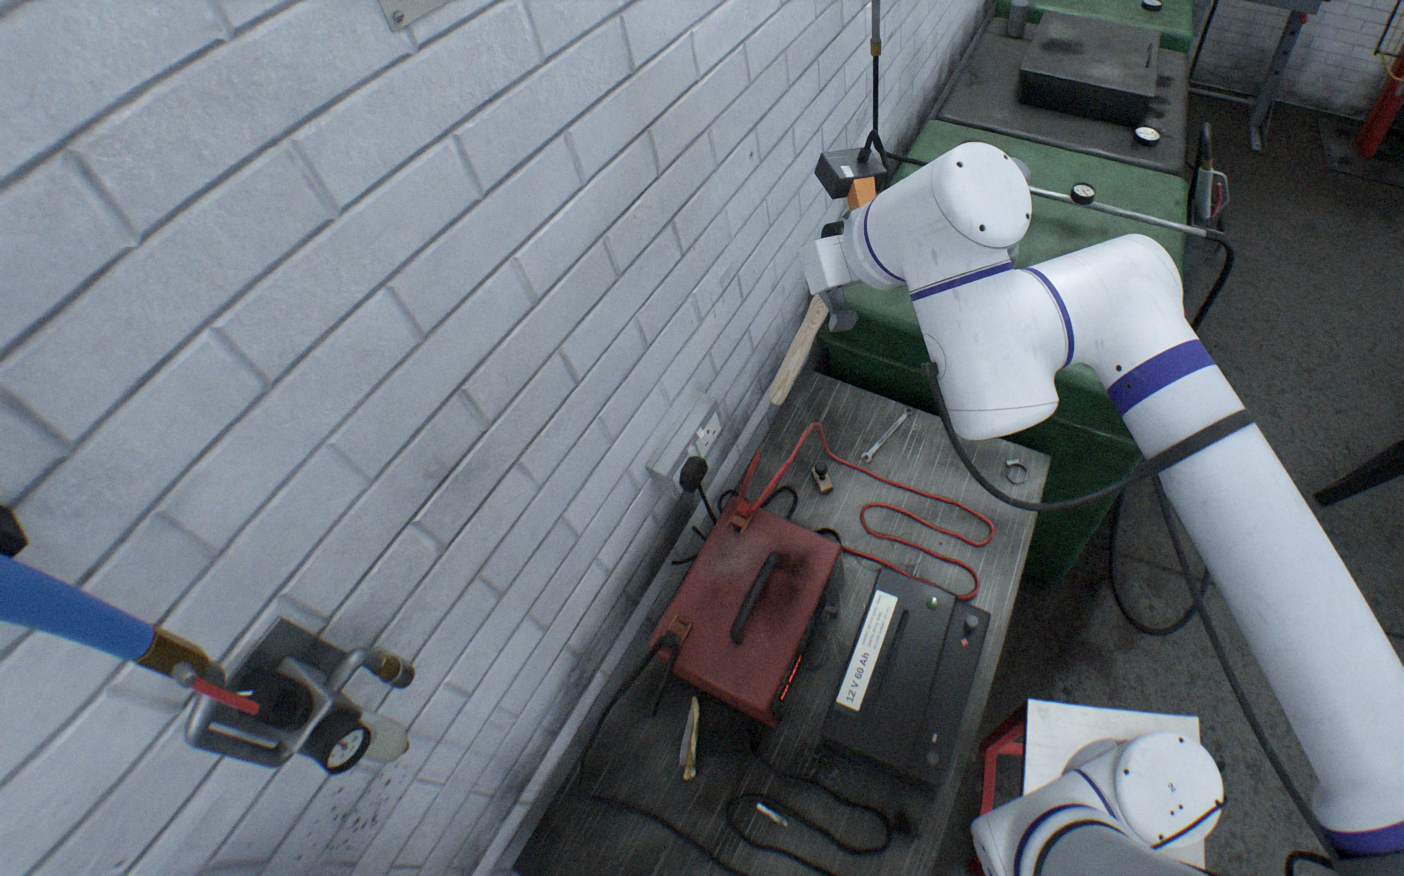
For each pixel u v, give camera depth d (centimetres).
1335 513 188.3
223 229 36.8
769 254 119.8
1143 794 74.5
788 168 118.3
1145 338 56.2
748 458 135.2
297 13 38.4
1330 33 330.8
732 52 90.8
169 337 34.4
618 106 71.5
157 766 34.0
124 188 30.6
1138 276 59.6
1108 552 186.7
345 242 45.4
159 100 31.6
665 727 92.3
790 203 123.0
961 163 55.9
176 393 35.1
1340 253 273.6
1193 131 345.3
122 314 31.4
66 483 28.7
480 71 53.5
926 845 79.5
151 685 33.6
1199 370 53.9
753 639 87.9
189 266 35.1
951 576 109.7
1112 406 120.4
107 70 28.5
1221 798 72.8
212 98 34.6
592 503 84.5
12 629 26.4
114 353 31.2
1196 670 159.3
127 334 31.8
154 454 34.0
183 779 35.8
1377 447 203.7
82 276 29.0
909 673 83.2
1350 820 34.6
